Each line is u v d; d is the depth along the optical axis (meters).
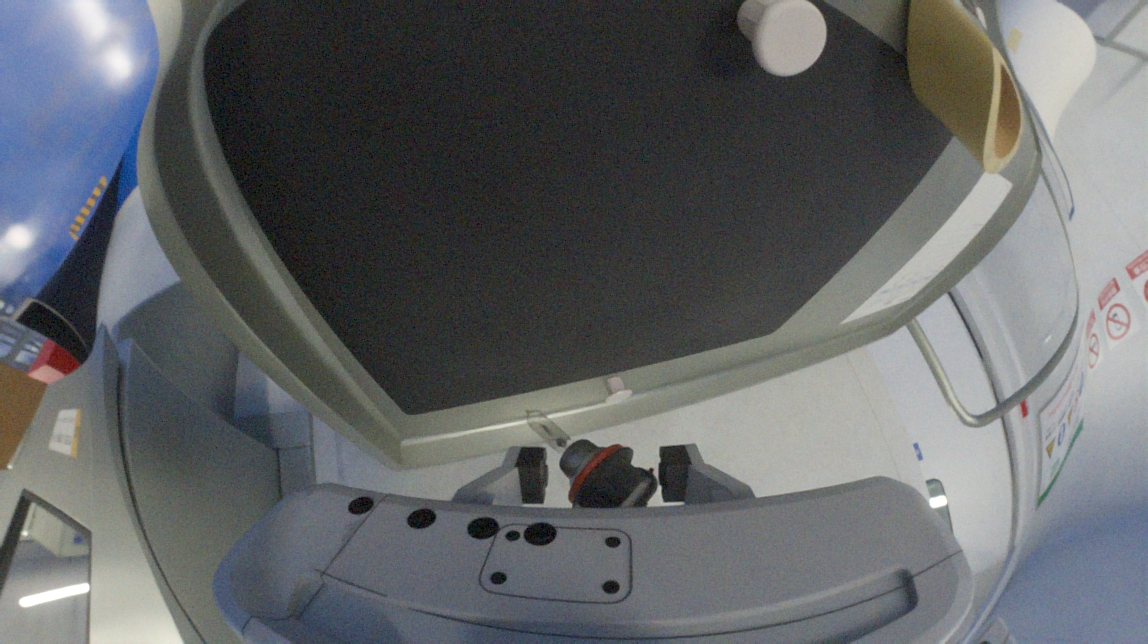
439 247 0.124
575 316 0.199
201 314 0.245
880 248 0.253
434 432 0.312
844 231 0.203
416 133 0.084
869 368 0.568
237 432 0.214
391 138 0.083
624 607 0.062
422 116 0.081
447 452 0.314
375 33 0.057
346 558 0.068
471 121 0.087
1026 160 0.170
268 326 0.105
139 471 0.063
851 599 0.054
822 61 0.090
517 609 0.061
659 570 0.071
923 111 0.114
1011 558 0.392
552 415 0.356
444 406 0.257
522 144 0.099
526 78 0.081
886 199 0.181
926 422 1.296
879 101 0.109
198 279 0.064
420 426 0.288
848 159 0.140
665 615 0.059
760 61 0.074
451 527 0.084
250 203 0.077
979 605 0.601
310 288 0.117
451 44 0.067
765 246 0.192
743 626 0.055
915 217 0.222
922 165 0.156
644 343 0.263
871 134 0.127
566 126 0.098
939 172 0.171
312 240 0.100
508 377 0.244
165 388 0.123
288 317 0.122
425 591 0.063
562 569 0.072
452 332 0.175
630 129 0.105
